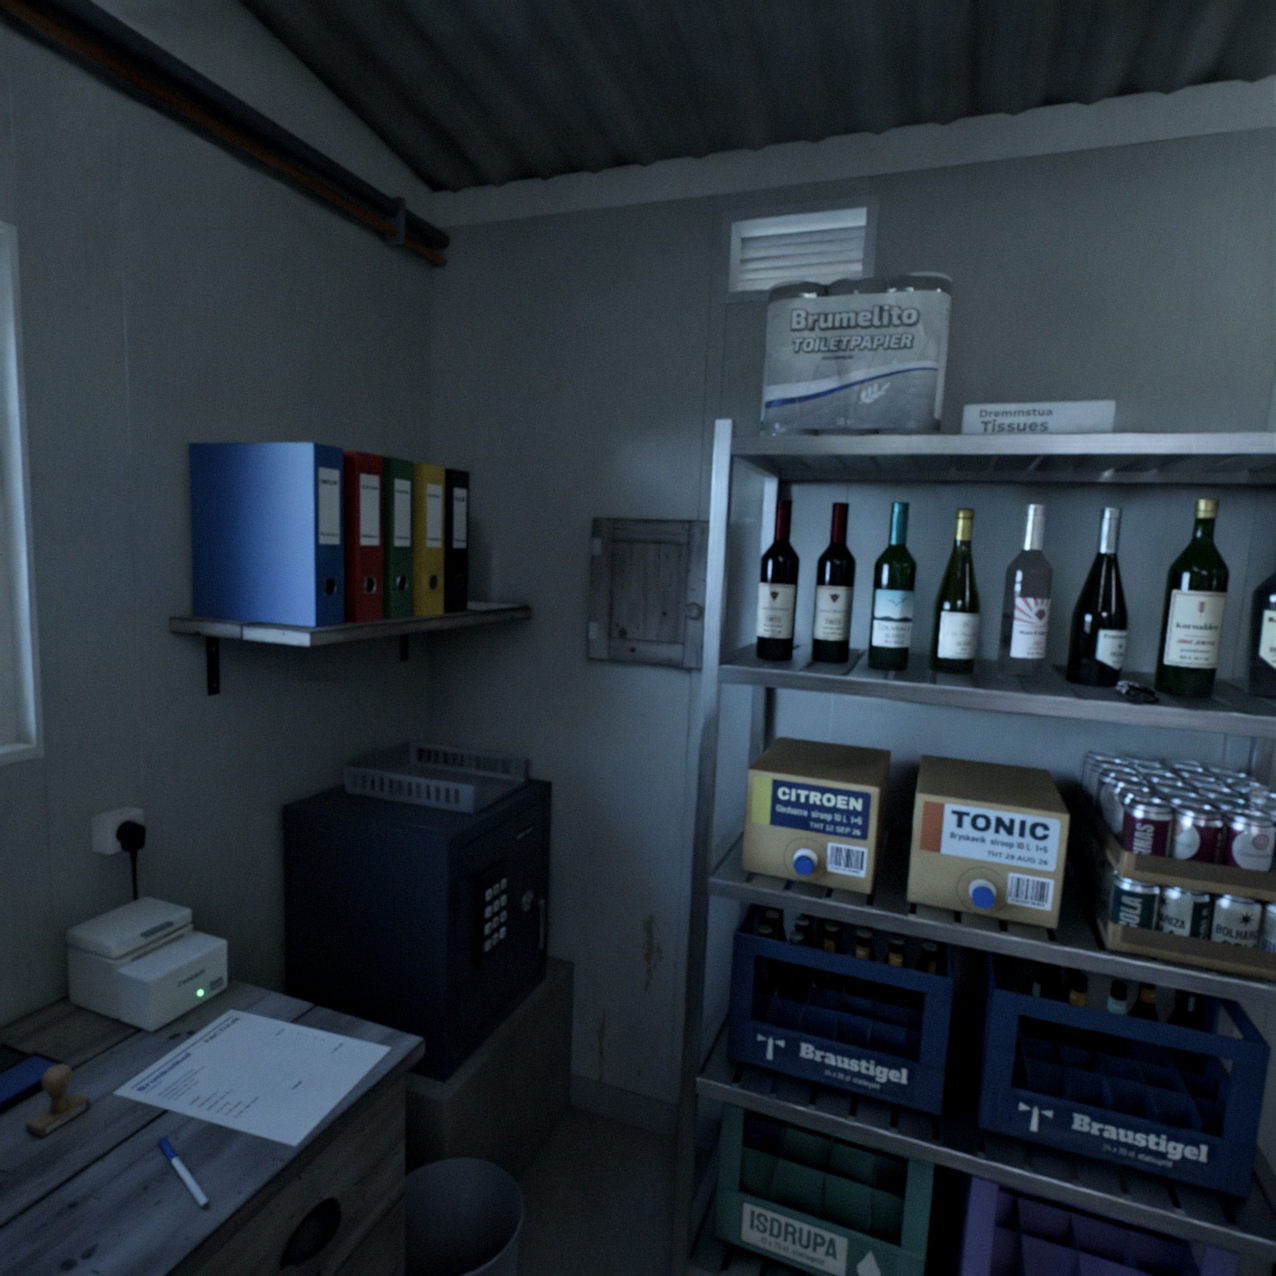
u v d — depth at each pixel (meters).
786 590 1.472
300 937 1.707
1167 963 1.214
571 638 2.015
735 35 1.432
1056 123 1.530
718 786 1.913
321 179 1.683
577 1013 2.121
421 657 2.149
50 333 1.211
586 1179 1.906
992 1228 1.406
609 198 1.864
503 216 1.965
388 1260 1.217
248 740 1.626
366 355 1.854
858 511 1.734
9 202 1.145
